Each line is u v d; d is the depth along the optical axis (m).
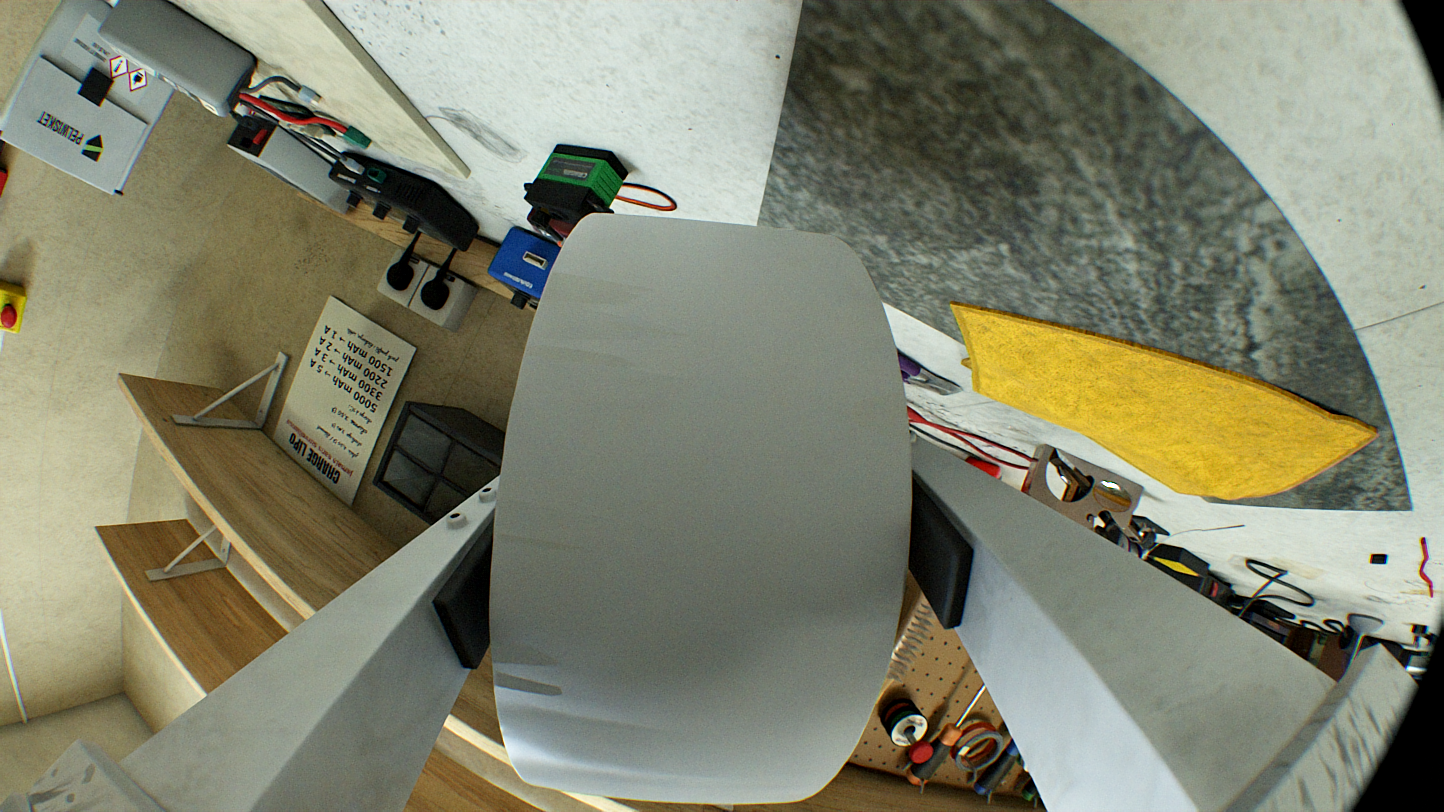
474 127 0.275
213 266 0.759
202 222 0.752
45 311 0.420
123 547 0.472
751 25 0.116
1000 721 0.496
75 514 0.546
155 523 0.589
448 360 0.675
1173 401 0.148
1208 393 0.124
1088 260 0.123
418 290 0.650
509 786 0.576
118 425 0.662
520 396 0.050
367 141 0.358
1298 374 0.074
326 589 0.436
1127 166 0.082
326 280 0.717
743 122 0.164
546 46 0.165
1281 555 0.170
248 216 0.764
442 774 0.535
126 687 0.652
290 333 0.712
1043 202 0.116
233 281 0.745
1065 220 0.115
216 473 0.479
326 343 0.689
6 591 0.299
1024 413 0.285
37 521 0.428
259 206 0.764
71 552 0.527
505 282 0.481
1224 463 0.145
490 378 0.666
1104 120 0.077
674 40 0.136
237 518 0.434
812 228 0.214
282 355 0.690
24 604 0.349
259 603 0.651
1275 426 0.098
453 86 0.228
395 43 0.198
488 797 0.533
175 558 0.537
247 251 0.751
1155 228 0.091
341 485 0.654
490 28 0.164
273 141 0.486
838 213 0.190
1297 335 0.066
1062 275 0.139
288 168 0.532
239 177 0.786
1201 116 0.054
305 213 0.744
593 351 0.053
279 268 0.734
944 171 0.131
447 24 0.169
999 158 0.112
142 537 0.531
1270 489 0.127
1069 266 0.132
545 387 0.051
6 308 0.299
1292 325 0.066
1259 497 0.146
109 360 0.609
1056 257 0.133
